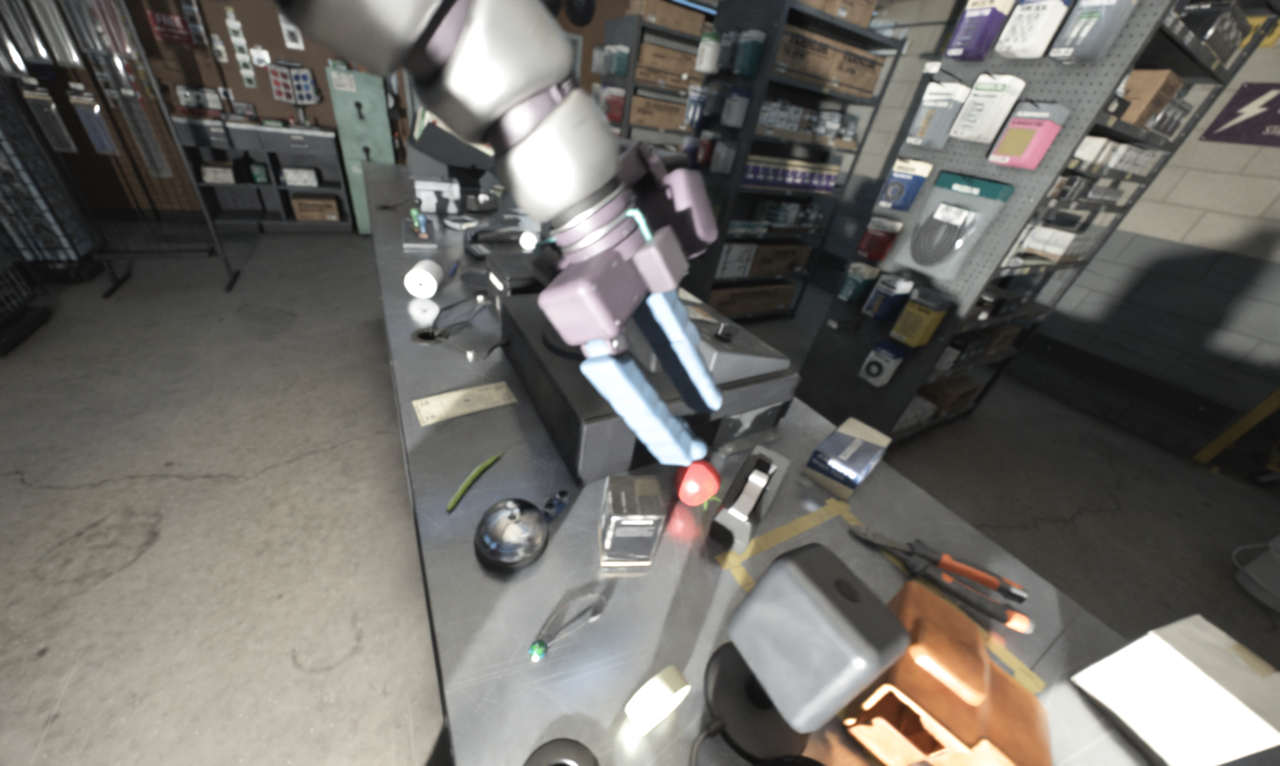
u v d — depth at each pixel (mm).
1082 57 1344
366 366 2391
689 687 353
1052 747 383
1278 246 2382
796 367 3119
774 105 2638
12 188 2400
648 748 342
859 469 595
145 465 1642
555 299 271
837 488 615
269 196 4117
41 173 2511
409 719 1102
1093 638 481
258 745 1022
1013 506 2141
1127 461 2651
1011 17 1465
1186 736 363
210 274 3085
